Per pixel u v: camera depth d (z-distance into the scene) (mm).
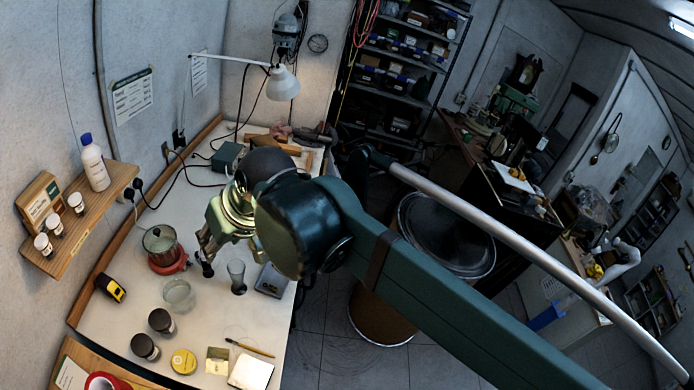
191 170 1100
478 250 1176
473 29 2077
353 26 1077
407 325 1380
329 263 274
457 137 1959
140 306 621
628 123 1594
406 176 272
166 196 953
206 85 1167
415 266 228
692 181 1442
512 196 1360
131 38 528
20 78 201
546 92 2364
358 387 1382
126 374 452
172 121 965
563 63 2061
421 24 1849
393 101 2742
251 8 1051
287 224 244
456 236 1210
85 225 408
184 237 846
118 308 585
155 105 802
